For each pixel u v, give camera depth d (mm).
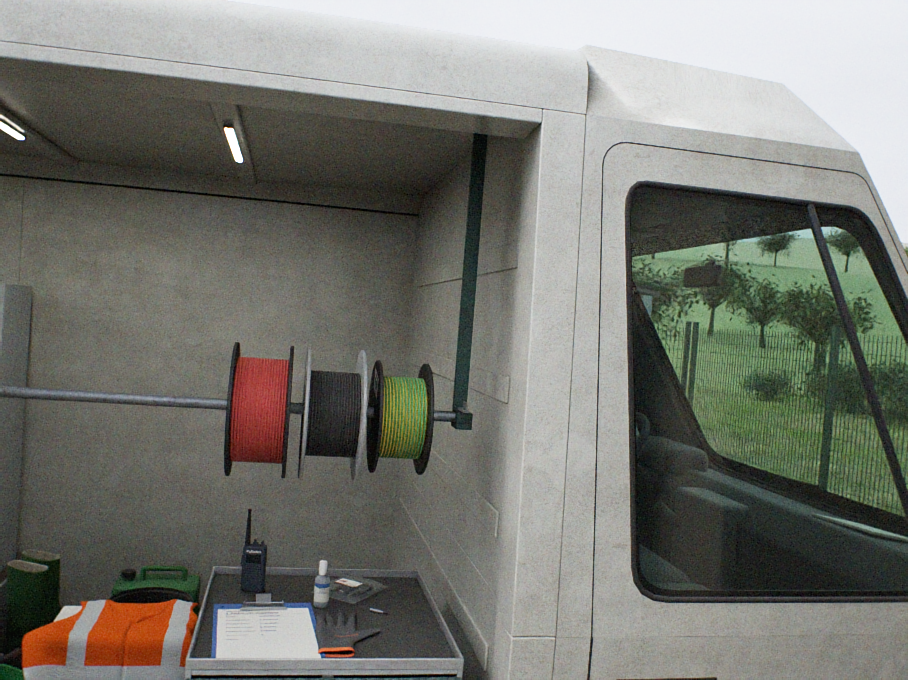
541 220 1585
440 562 2401
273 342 3255
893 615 1715
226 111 2009
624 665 1596
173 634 2268
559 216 1593
